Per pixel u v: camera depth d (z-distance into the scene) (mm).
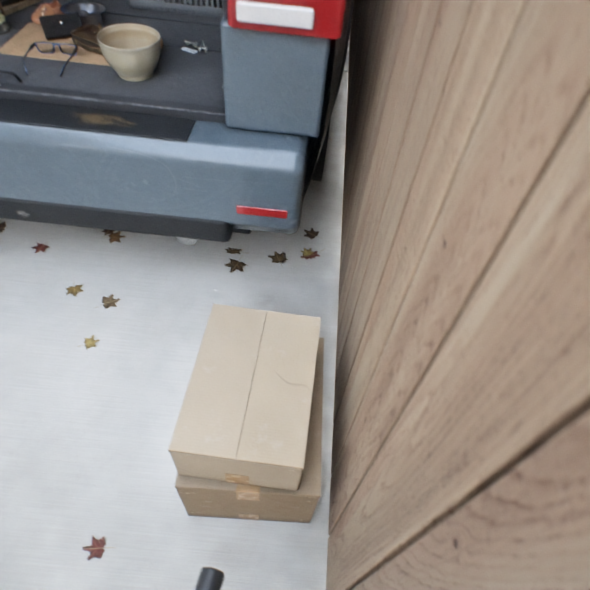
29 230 1750
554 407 248
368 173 1178
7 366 1393
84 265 1663
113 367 1418
